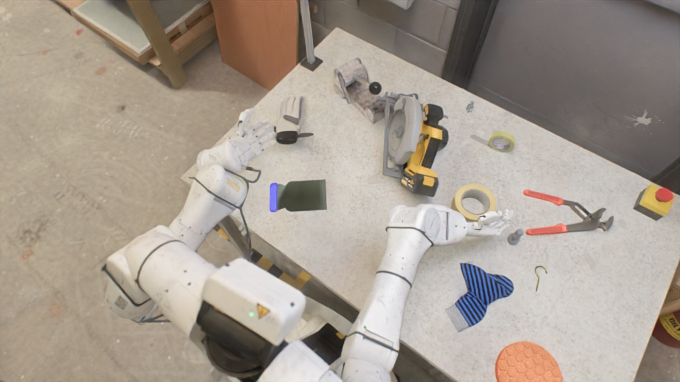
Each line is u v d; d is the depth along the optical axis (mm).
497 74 1923
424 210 936
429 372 1714
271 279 585
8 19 2834
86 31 2753
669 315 1636
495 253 1173
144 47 2292
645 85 1534
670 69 1441
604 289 1116
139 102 2449
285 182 1303
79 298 1906
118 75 2556
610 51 1525
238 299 540
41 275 1964
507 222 1067
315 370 568
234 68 2540
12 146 2326
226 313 552
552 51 1669
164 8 2439
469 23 1557
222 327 558
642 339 1054
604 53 1544
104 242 2034
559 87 1767
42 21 2813
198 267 641
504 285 1127
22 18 2834
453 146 1347
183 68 2567
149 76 2544
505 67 1867
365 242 1200
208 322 564
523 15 1636
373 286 895
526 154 1324
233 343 554
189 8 2432
